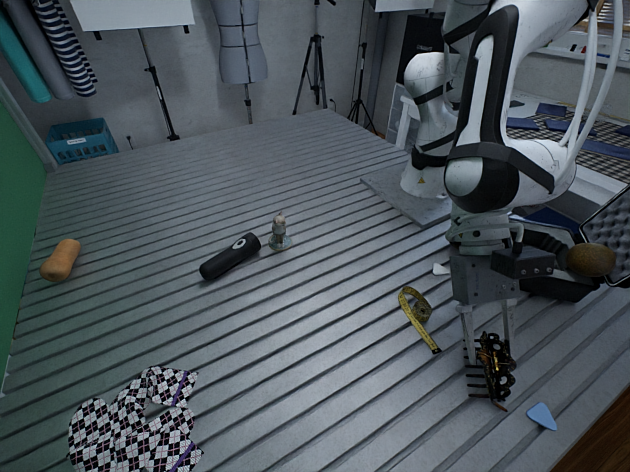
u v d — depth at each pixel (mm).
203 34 2135
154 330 619
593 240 682
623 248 607
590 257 583
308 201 951
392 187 980
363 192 987
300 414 499
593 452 1077
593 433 1121
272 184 1028
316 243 806
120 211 922
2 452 458
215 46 2214
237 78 1959
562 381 529
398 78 2187
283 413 495
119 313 651
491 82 362
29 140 1045
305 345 587
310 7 2346
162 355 573
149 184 1038
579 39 1601
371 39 2741
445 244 798
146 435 457
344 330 610
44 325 625
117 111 2180
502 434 469
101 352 582
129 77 2090
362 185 1019
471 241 499
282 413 495
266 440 477
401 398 511
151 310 650
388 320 627
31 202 897
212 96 2417
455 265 514
